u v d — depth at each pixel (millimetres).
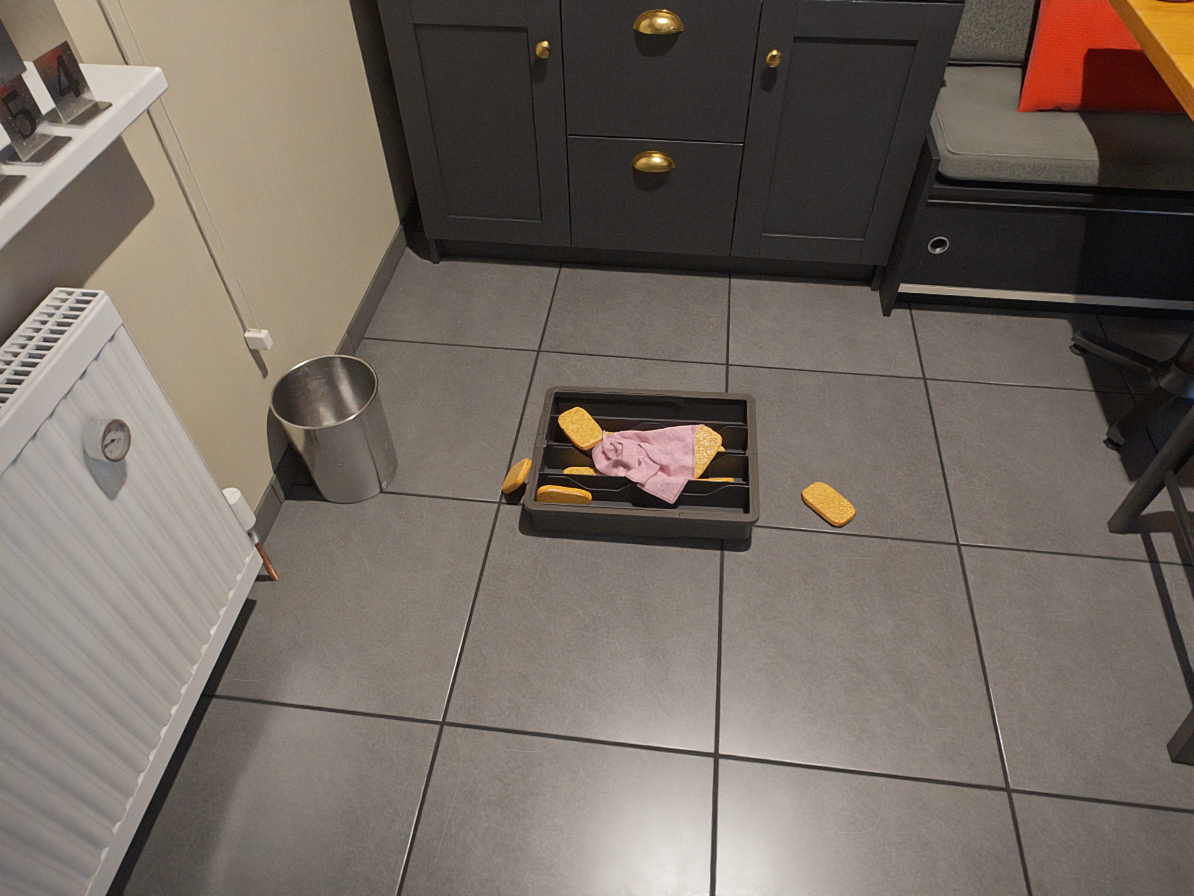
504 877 1206
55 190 884
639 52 1718
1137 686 1387
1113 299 1940
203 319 1361
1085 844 1223
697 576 1547
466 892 1193
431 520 1646
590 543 1602
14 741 903
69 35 1028
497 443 1783
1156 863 1204
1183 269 1862
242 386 1500
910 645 1445
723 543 1599
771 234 2009
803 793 1279
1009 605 1495
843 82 1720
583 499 1589
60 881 994
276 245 1581
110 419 981
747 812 1261
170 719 1193
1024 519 1623
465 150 1948
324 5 1696
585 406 1786
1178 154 1671
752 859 1217
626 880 1201
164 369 1270
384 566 1574
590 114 1834
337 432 1520
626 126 1844
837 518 1610
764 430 1795
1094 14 1688
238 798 1288
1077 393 1855
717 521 1514
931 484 1686
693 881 1198
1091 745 1321
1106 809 1256
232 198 1417
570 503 1600
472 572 1562
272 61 1511
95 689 1027
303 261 1697
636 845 1232
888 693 1386
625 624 1482
